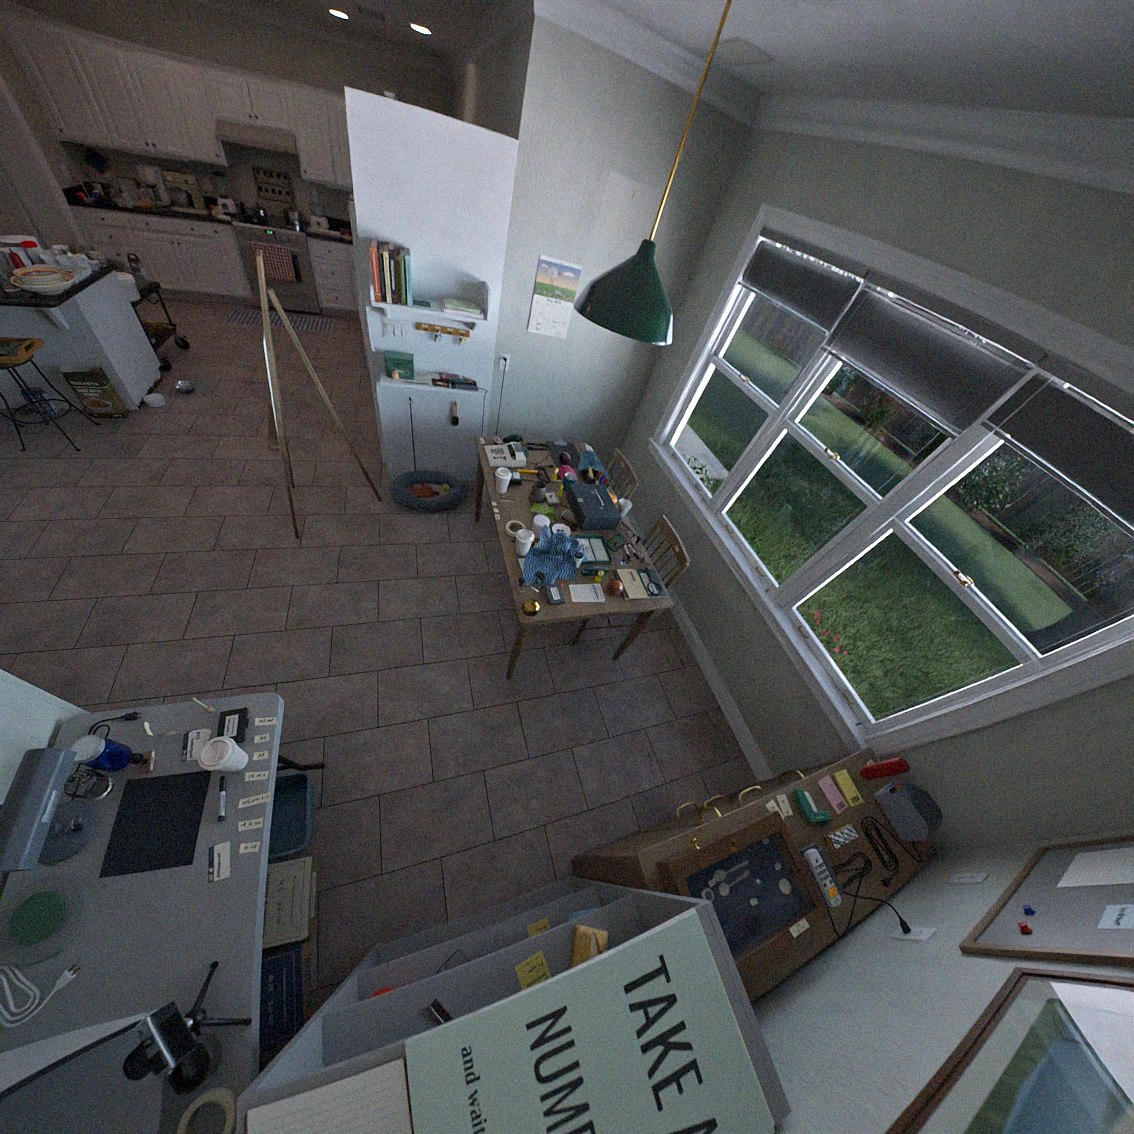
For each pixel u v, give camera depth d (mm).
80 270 2107
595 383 2823
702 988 609
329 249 4039
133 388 2650
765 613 2054
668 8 1178
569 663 2354
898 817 1272
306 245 3958
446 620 2311
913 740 1398
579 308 1277
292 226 3897
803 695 1880
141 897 772
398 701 1930
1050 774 1029
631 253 2171
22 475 2075
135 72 2686
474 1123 441
